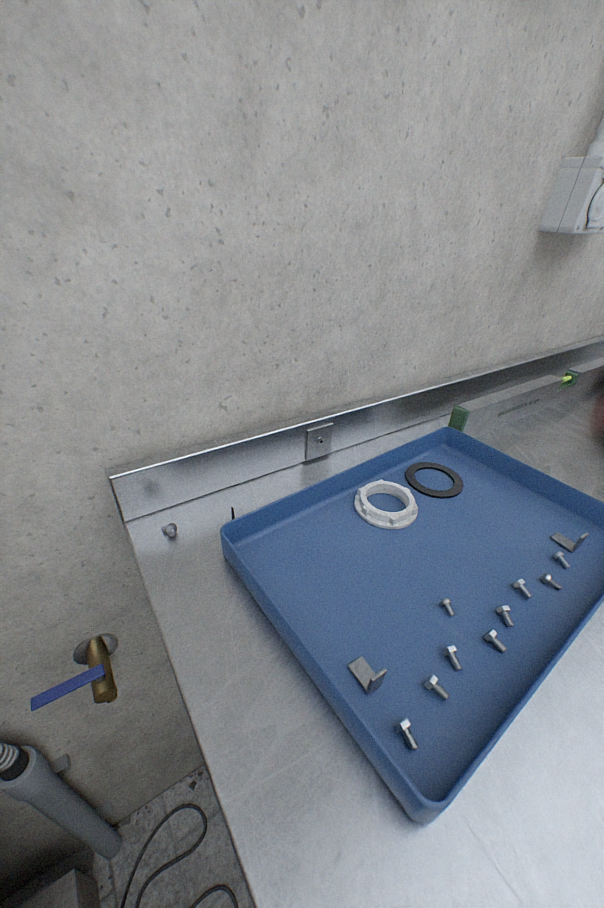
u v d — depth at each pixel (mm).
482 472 489
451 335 588
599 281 763
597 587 345
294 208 358
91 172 268
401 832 207
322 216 377
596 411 666
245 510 413
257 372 428
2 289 274
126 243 300
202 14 258
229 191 321
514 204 517
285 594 324
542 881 194
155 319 341
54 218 269
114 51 244
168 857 779
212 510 411
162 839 801
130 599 500
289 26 287
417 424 595
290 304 407
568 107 481
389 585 337
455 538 389
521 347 726
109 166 271
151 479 380
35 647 455
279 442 452
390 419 550
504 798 221
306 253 388
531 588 342
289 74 302
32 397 319
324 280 415
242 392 431
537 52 416
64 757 589
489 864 198
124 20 240
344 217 390
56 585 426
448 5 341
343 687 264
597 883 194
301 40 295
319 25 297
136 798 807
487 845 204
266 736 241
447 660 284
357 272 433
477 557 369
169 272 327
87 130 256
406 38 336
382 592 331
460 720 251
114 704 597
